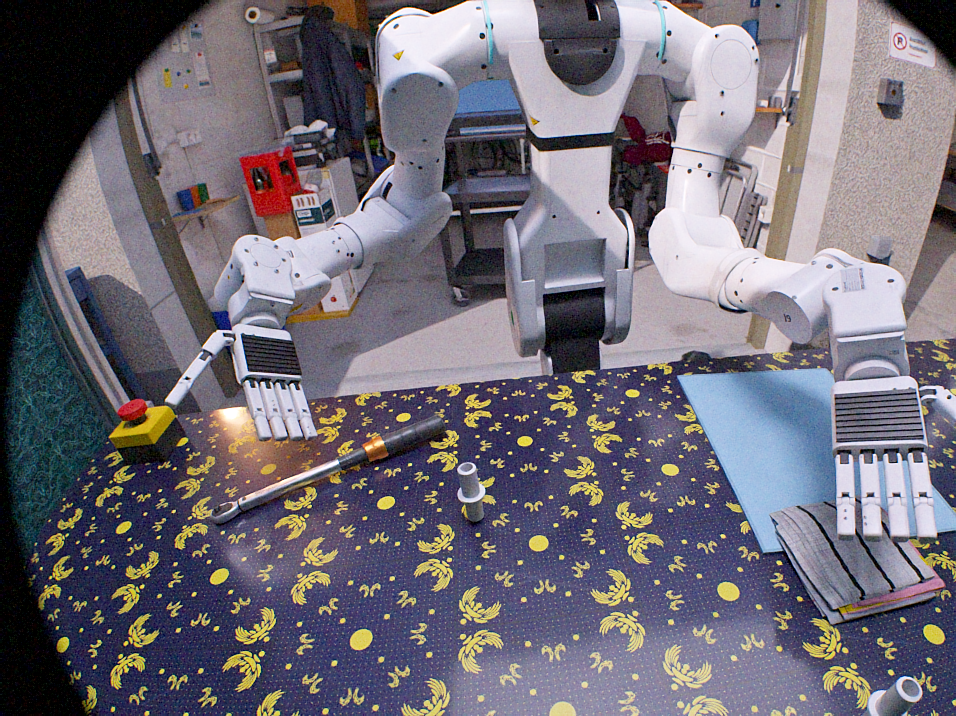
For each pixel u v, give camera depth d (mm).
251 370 564
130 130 1482
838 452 417
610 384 735
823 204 1763
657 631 410
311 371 2389
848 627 398
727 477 555
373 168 4210
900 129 1580
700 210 737
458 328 2710
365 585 461
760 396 685
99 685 362
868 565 429
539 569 469
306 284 676
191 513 545
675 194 744
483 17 545
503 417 677
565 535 501
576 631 414
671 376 746
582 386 734
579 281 836
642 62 620
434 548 495
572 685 376
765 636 399
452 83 592
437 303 3022
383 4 4330
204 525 529
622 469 579
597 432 640
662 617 421
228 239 2584
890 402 409
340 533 516
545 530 508
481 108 3690
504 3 552
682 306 2822
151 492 577
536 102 622
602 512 525
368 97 4353
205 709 358
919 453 377
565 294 859
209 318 2040
